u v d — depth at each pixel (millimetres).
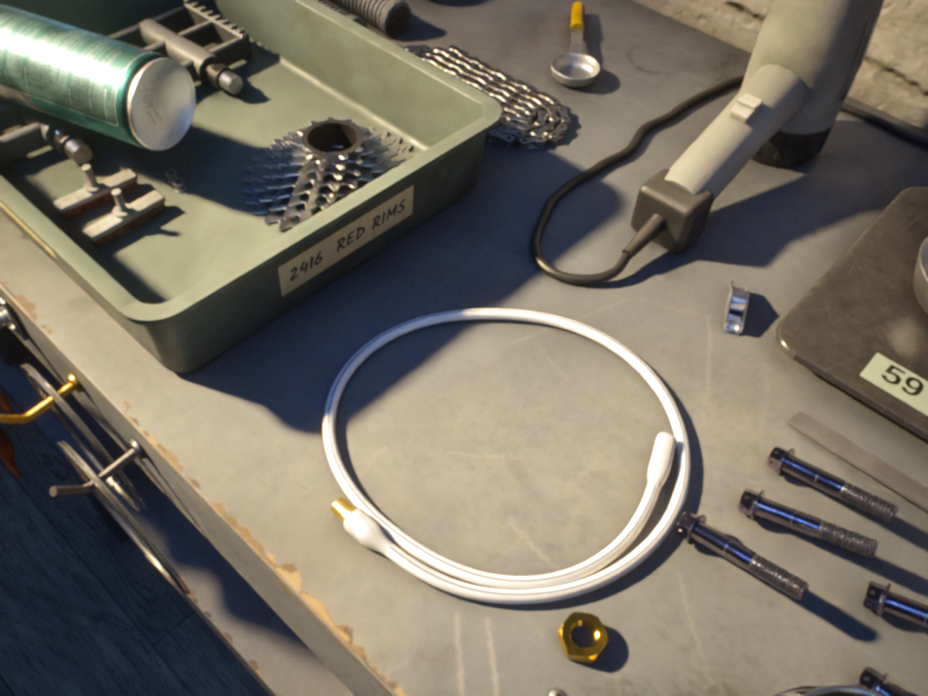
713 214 579
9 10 540
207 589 846
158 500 911
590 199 584
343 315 499
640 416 459
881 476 428
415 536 405
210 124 615
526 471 432
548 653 370
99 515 1379
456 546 402
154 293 499
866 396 454
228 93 643
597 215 573
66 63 510
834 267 522
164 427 440
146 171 575
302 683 789
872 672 358
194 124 615
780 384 479
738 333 502
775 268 545
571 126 642
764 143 564
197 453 430
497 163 607
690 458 442
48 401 490
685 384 476
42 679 1256
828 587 397
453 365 478
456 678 361
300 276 482
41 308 492
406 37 720
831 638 380
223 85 627
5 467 1495
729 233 566
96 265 427
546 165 608
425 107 583
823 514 423
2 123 587
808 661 373
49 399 490
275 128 616
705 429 456
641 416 459
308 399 457
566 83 670
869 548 384
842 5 519
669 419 459
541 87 677
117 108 502
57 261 498
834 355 472
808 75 554
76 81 508
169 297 497
